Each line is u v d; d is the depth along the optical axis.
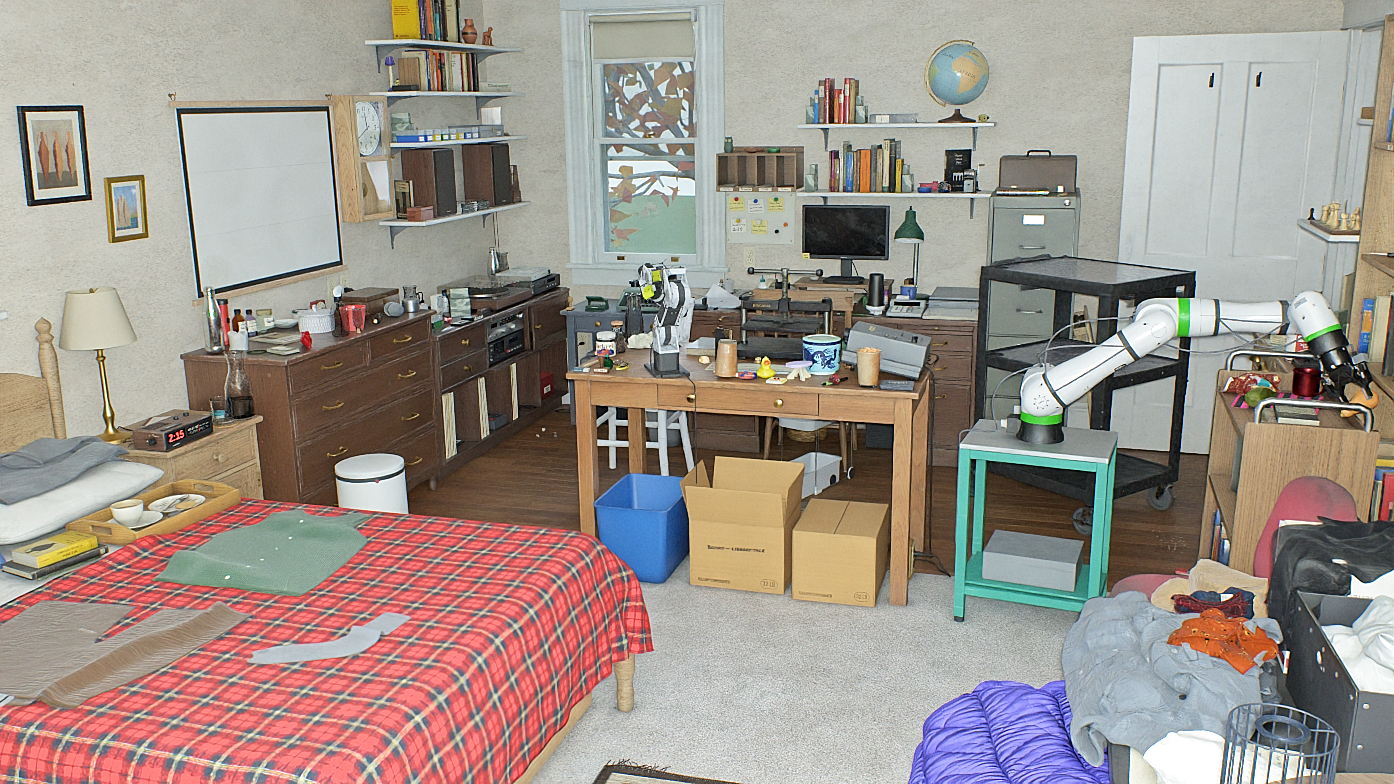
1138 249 5.764
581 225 6.795
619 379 4.275
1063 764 2.205
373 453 4.975
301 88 5.138
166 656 2.599
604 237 6.838
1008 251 5.497
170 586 2.993
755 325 4.496
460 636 2.686
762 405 4.166
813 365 4.226
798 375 4.240
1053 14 5.815
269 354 4.446
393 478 4.467
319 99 5.267
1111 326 4.578
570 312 6.440
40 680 2.498
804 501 5.303
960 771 2.292
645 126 6.660
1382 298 3.607
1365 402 3.412
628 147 6.669
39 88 3.828
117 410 4.225
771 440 6.263
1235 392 3.837
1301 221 4.240
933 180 6.170
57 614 2.826
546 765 3.207
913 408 4.056
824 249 6.186
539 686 2.813
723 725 3.399
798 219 6.429
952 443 5.736
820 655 3.818
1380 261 3.549
